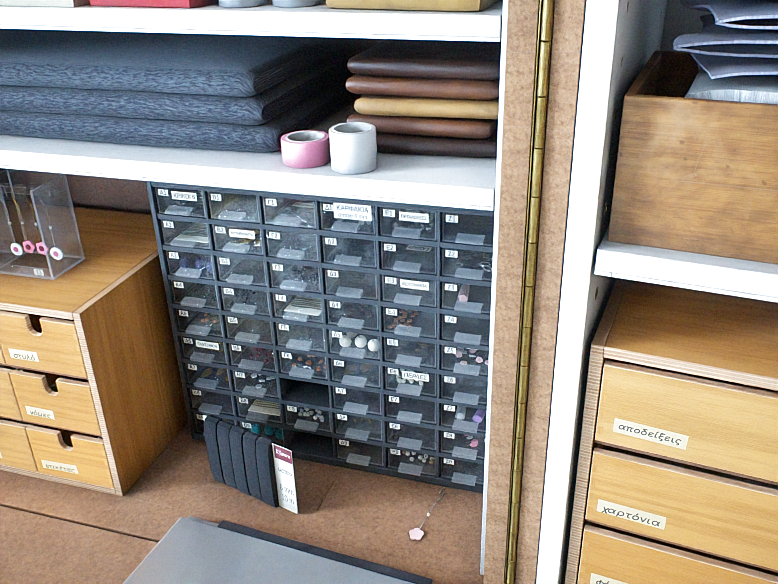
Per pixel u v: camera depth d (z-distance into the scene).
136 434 0.913
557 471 0.584
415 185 0.618
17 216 1.036
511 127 0.481
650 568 0.599
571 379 0.544
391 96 0.674
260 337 0.902
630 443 0.557
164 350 0.951
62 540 0.842
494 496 0.618
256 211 0.816
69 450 0.894
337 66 0.827
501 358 0.558
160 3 0.621
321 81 0.790
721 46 0.466
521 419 0.571
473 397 0.833
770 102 0.447
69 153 0.712
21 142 0.748
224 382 0.954
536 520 0.613
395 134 0.685
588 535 0.610
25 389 0.868
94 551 0.827
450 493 0.892
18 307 0.812
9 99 0.744
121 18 0.629
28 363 0.847
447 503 0.878
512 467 0.599
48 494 0.908
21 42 0.831
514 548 0.631
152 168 0.685
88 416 0.857
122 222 1.008
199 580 0.758
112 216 1.027
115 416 0.869
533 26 0.450
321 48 0.800
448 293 0.817
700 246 0.484
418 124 0.666
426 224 0.804
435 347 0.872
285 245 0.858
